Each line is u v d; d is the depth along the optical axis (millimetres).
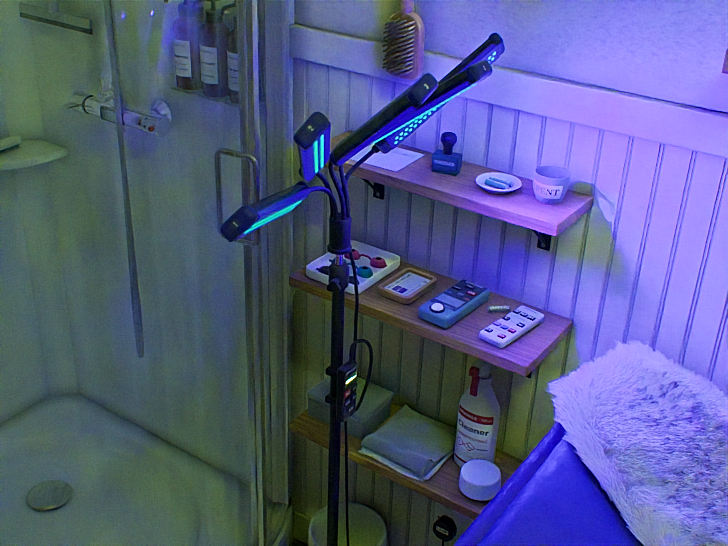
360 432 1939
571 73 1545
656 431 1285
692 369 1610
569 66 1543
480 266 1789
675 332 1602
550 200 1549
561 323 1699
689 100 1450
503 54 1604
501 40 1456
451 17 1636
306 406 2242
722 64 1401
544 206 1548
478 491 1767
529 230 1699
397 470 1861
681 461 1253
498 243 1746
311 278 1813
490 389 1789
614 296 1645
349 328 2058
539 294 1735
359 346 2064
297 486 2379
